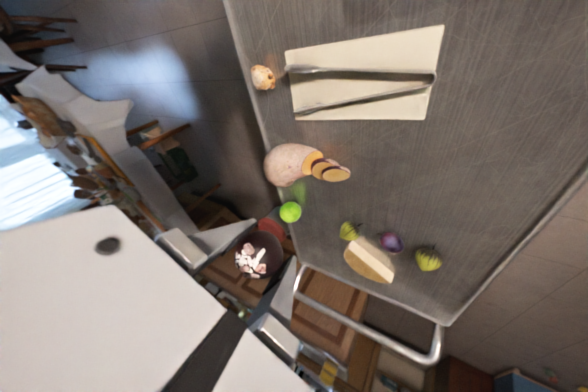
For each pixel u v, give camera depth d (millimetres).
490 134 255
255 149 1831
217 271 2217
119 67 2069
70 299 57
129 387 52
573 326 1368
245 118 1650
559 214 1008
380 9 232
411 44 235
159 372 58
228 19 316
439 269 444
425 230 397
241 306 2027
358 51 264
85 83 2679
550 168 247
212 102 1722
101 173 1604
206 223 2510
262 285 2018
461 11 205
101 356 53
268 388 73
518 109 228
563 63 194
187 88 1766
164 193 1883
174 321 69
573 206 960
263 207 2425
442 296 496
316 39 283
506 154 259
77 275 61
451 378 2305
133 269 72
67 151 2517
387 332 2942
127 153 1576
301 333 1658
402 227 421
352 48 265
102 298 61
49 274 58
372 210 432
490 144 261
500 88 225
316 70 284
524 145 245
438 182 325
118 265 70
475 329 1903
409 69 243
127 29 1673
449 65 234
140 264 75
